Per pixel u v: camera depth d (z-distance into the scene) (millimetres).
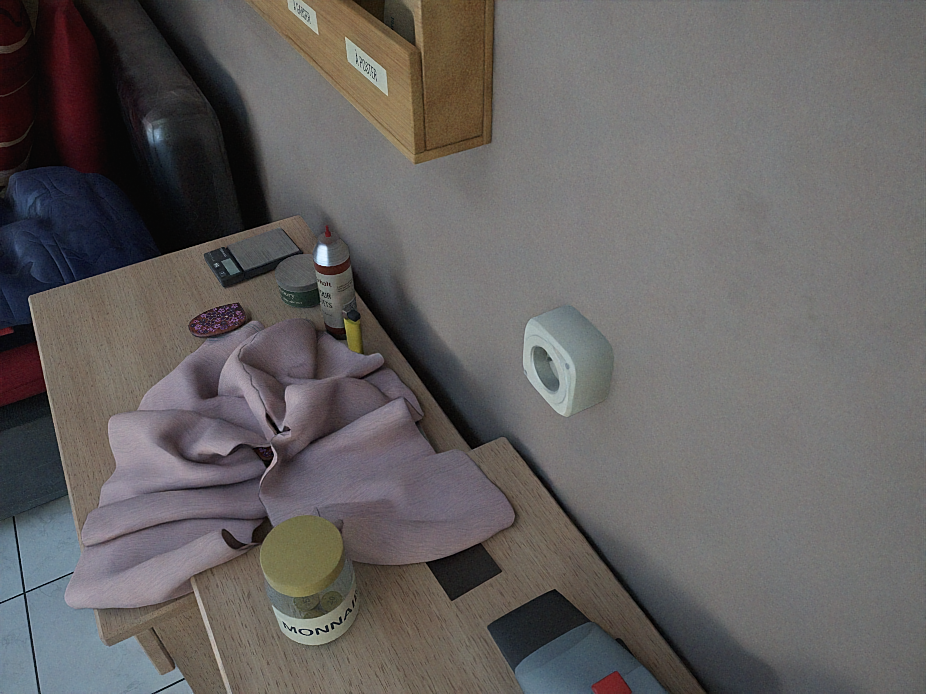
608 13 456
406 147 621
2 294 1238
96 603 704
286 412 837
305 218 1353
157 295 1070
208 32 1554
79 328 1020
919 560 389
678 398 531
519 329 722
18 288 1248
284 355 917
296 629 618
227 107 1650
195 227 1502
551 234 608
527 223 637
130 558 725
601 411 635
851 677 468
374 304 1144
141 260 1354
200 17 1574
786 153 376
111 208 1357
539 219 617
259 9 869
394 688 623
